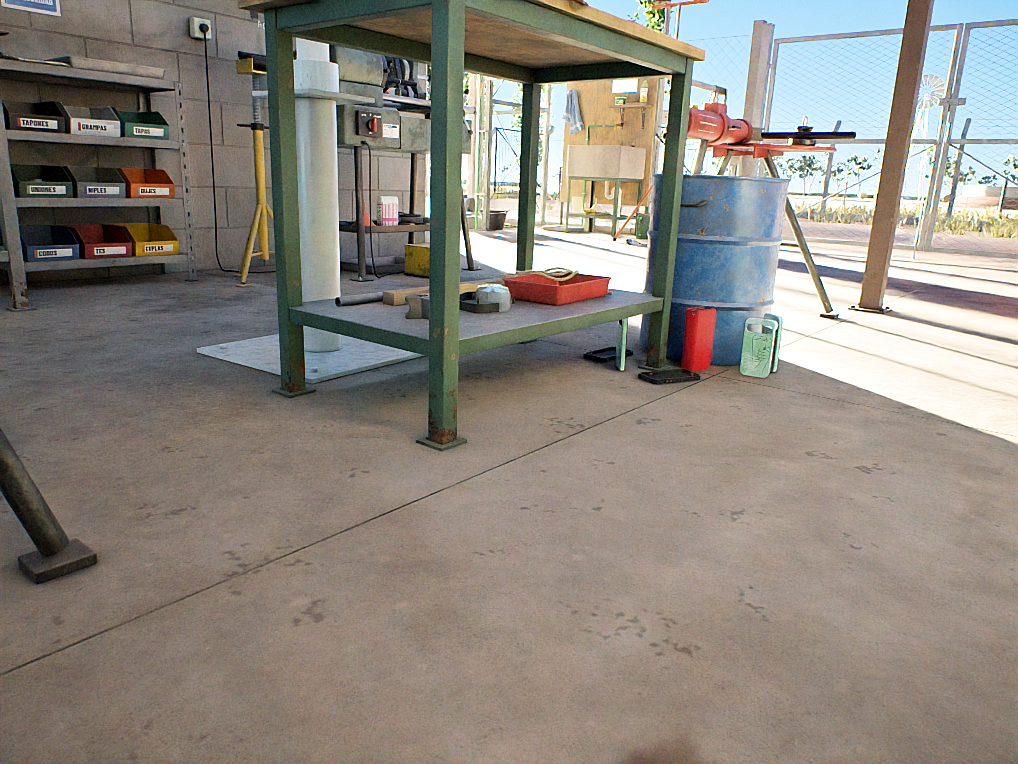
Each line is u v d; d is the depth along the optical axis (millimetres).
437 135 1216
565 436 1438
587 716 681
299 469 1225
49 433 1342
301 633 787
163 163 3382
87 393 1588
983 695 729
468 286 1827
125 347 2009
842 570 964
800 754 644
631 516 1099
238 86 3591
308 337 1982
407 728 657
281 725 654
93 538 969
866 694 725
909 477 1295
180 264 3541
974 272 5111
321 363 1871
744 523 1091
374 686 709
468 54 1851
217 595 851
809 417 1622
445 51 1172
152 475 1177
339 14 1313
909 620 855
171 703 675
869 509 1156
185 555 937
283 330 1605
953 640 819
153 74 2987
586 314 1654
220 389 1657
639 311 1844
